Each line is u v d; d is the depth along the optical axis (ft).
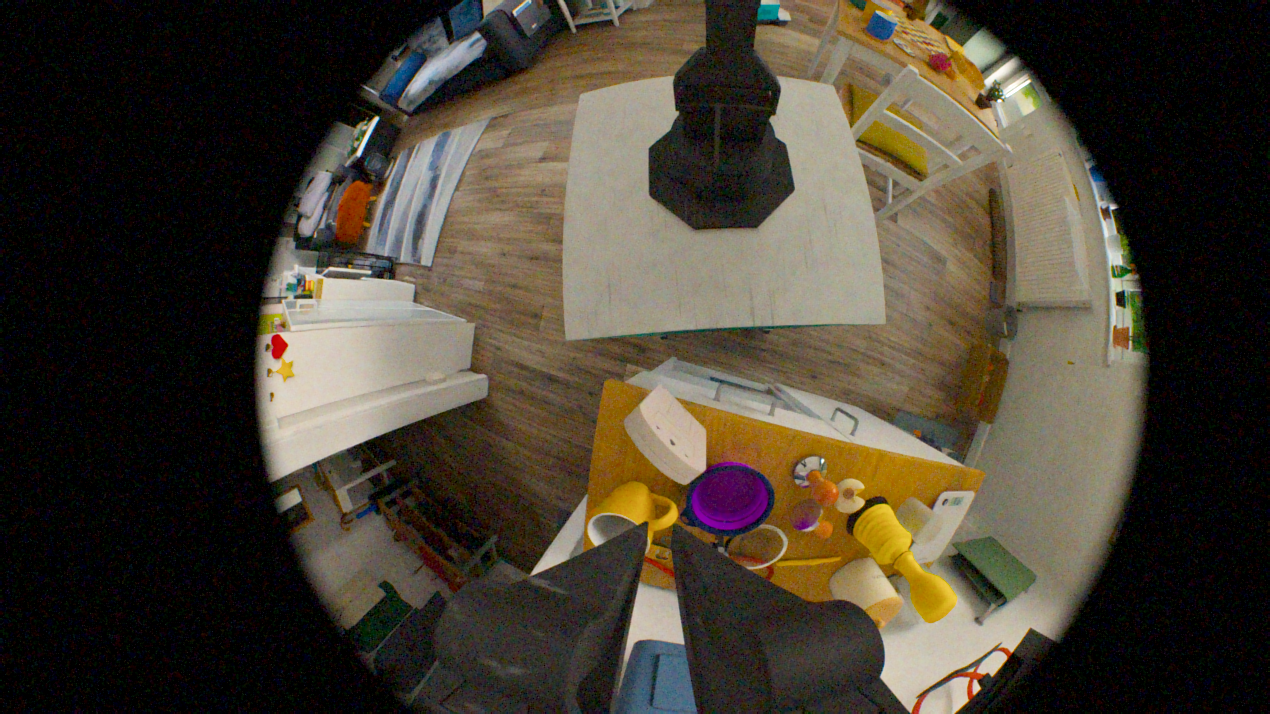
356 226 2.655
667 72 2.993
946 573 1.726
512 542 4.571
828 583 1.440
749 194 0.997
